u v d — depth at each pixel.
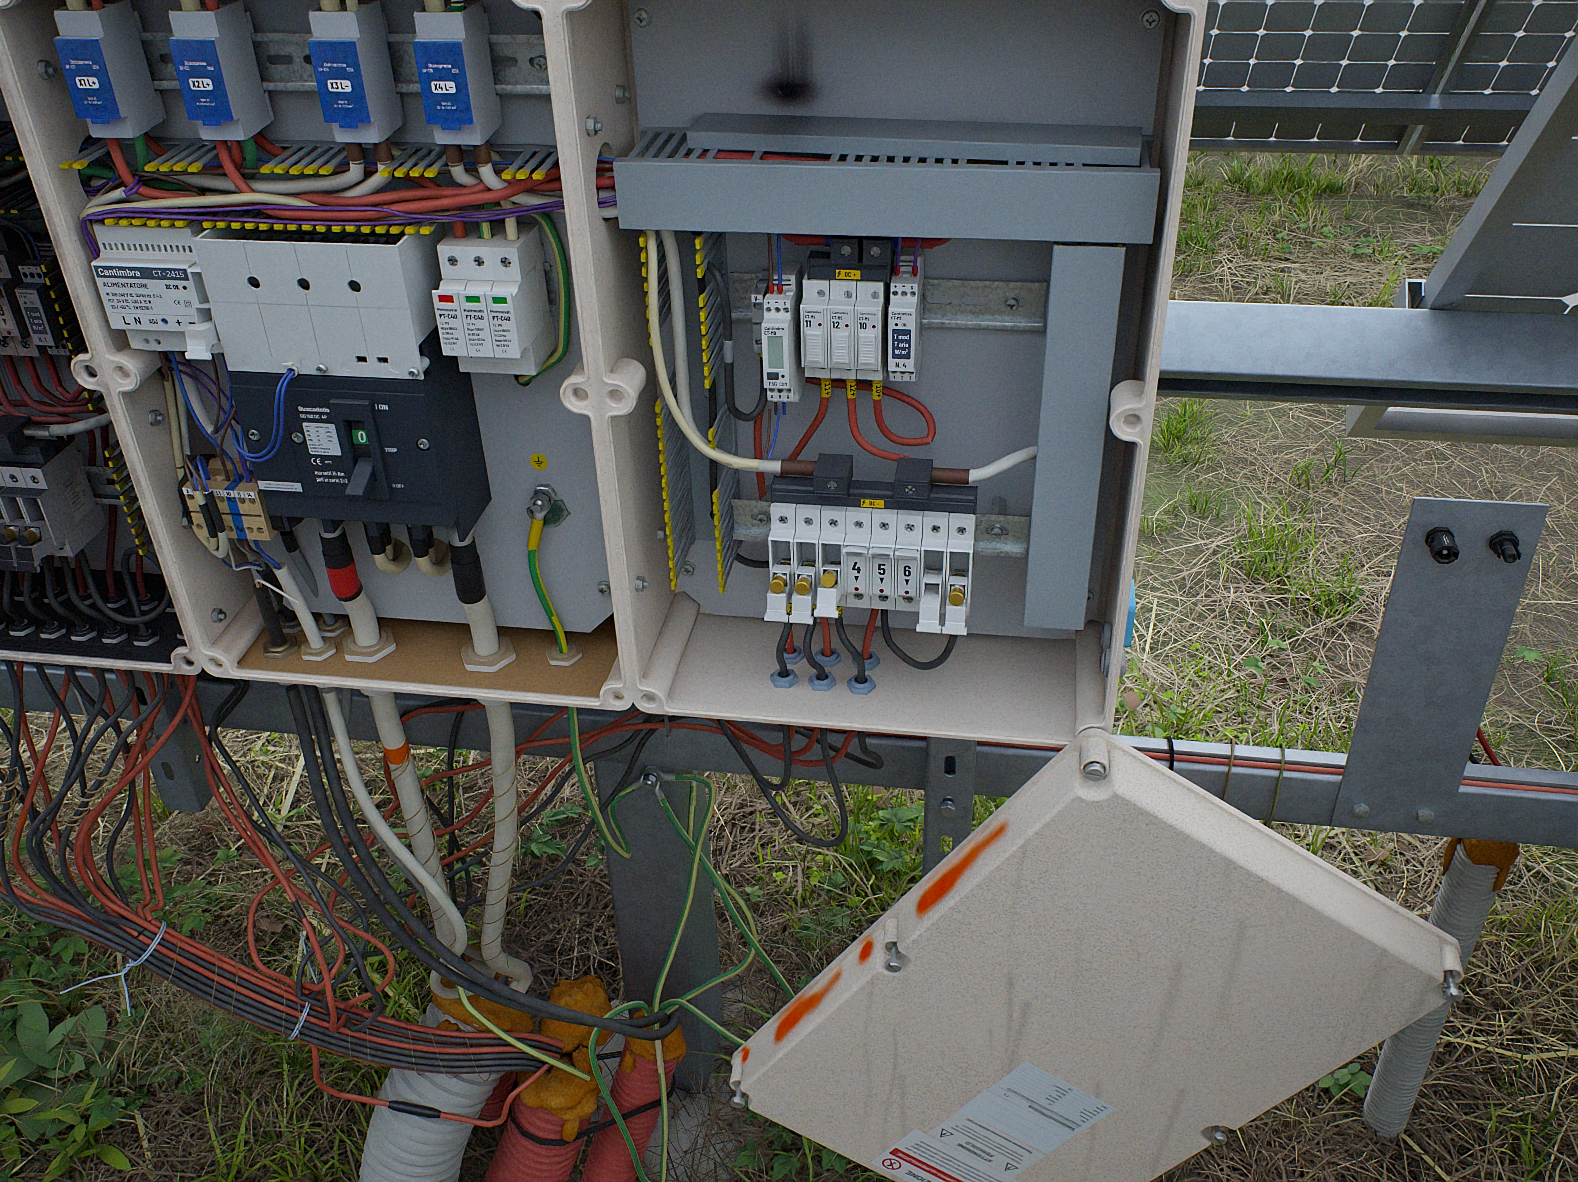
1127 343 0.987
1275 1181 1.642
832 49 0.909
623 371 0.948
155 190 0.934
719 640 1.164
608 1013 1.533
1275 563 2.652
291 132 0.943
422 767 2.304
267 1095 1.785
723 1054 1.808
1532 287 1.658
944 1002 1.165
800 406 1.058
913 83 0.912
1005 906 1.086
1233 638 2.559
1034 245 0.959
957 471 0.980
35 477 1.106
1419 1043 1.589
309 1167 1.736
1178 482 2.991
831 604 0.994
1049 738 1.044
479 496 1.058
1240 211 4.318
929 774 1.316
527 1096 1.545
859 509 0.997
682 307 0.968
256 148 0.952
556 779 2.266
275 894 2.046
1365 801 1.296
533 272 0.940
